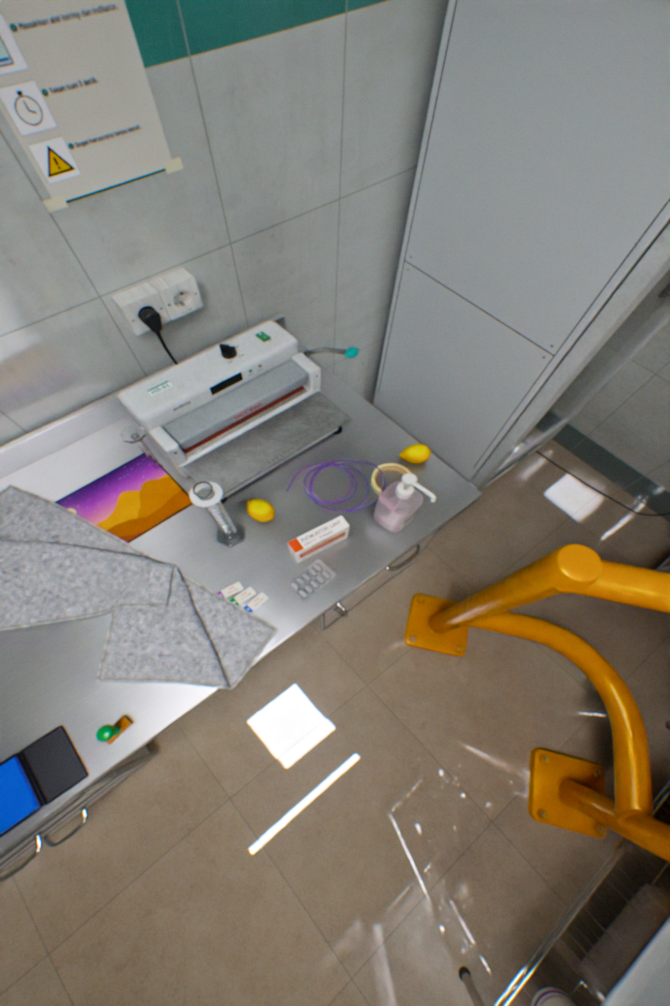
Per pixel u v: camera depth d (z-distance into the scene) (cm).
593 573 74.8
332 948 130.7
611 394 176.7
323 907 134.6
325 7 72.9
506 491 202.3
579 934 133.6
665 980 101.5
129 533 96.4
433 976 128.7
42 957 128.9
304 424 102.8
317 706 159.4
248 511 96.1
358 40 79.6
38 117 61.8
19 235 70.4
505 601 100.3
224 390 96.9
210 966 128.6
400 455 104.7
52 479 102.4
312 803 146.1
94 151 68.1
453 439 168.8
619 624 175.5
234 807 145.1
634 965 102.8
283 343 98.6
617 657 169.6
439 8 84.4
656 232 79.7
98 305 86.8
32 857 104.4
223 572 93.1
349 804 146.2
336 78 82.0
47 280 77.8
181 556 94.5
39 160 65.1
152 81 66.3
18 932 131.2
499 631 137.2
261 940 131.1
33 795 73.7
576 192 84.8
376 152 99.2
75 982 126.8
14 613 87.8
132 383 107.4
